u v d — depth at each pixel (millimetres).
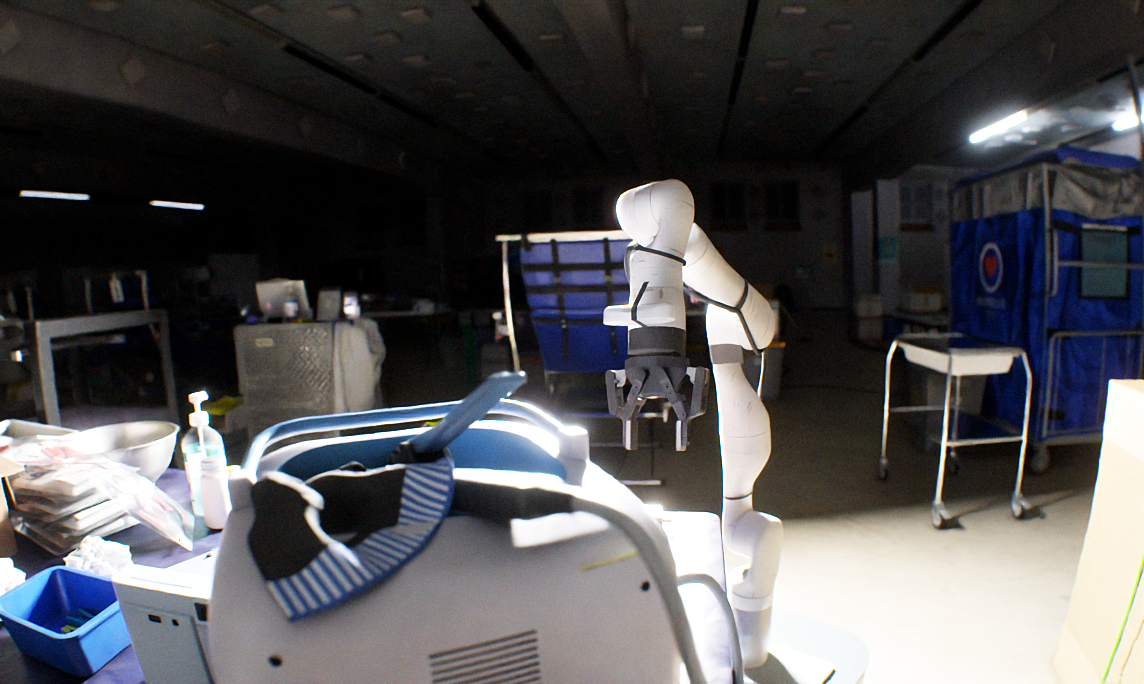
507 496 322
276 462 412
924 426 2506
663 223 752
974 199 3260
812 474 3063
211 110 6737
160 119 6130
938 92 8469
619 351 2960
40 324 1331
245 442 3112
